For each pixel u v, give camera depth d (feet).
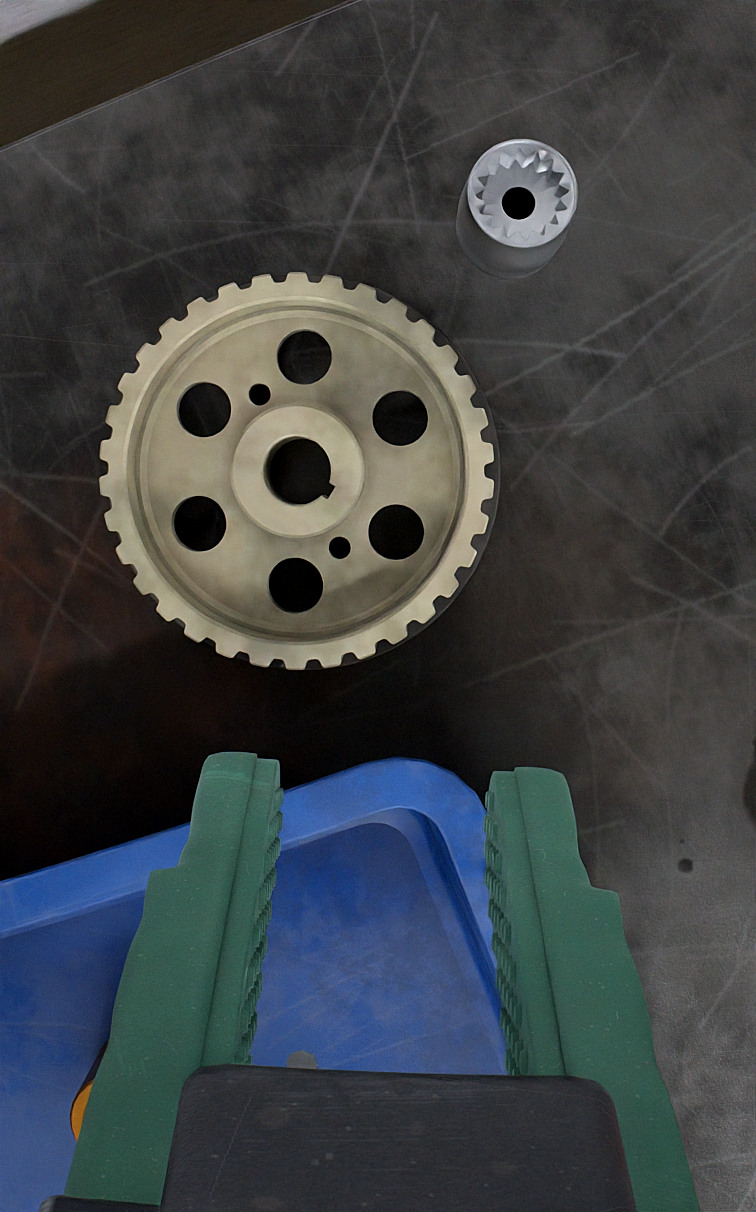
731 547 1.302
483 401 1.292
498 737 1.260
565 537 1.290
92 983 1.182
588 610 1.283
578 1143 0.288
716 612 1.293
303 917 1.209
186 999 0.469
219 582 1.214
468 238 1.233
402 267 1.309
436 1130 0.289
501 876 0.605
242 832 0.593
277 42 1.327
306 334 1.293
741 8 1.373
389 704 1.255
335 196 1.313
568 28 1.354
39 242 1.282
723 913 1.255
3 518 1.245
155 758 1.229
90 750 1.224
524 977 0.510
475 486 1.197
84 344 1.273
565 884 0.572
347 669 1.256
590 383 1.311
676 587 1.292
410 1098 0.299
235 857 0.569
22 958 1.179
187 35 1.798
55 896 1.035
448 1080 0.307
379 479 1.239
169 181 1.301
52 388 1.265
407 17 1.342
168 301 1.286
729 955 1.250
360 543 1.230
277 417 1.207
